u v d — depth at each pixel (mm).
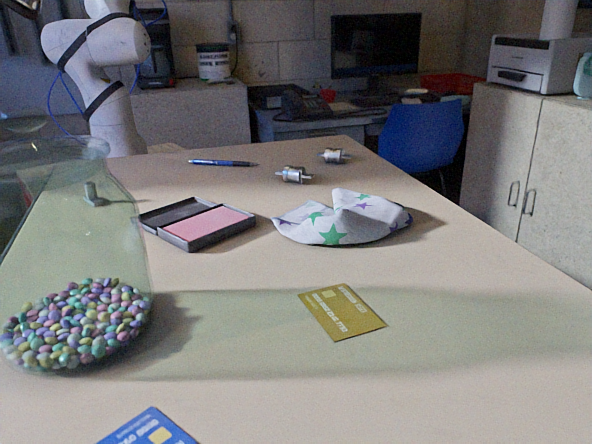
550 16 1808
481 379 385
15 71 2270
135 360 416
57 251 606
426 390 376
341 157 899
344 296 497
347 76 2546
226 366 406
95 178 863
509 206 2001
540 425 343
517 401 364
